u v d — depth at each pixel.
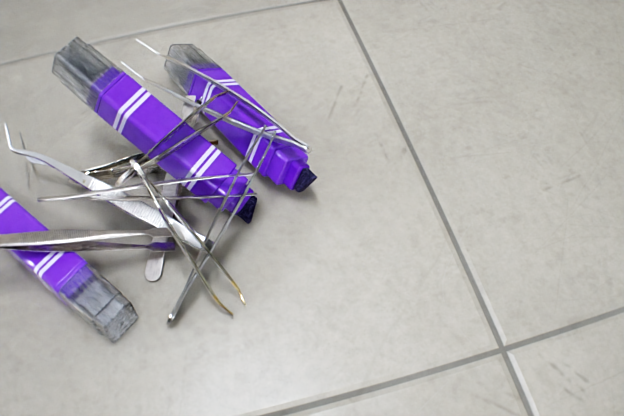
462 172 0.380
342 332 0.319
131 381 0.301
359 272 0.339
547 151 0.391
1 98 0.411
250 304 0.327
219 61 0.432
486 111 0.409
